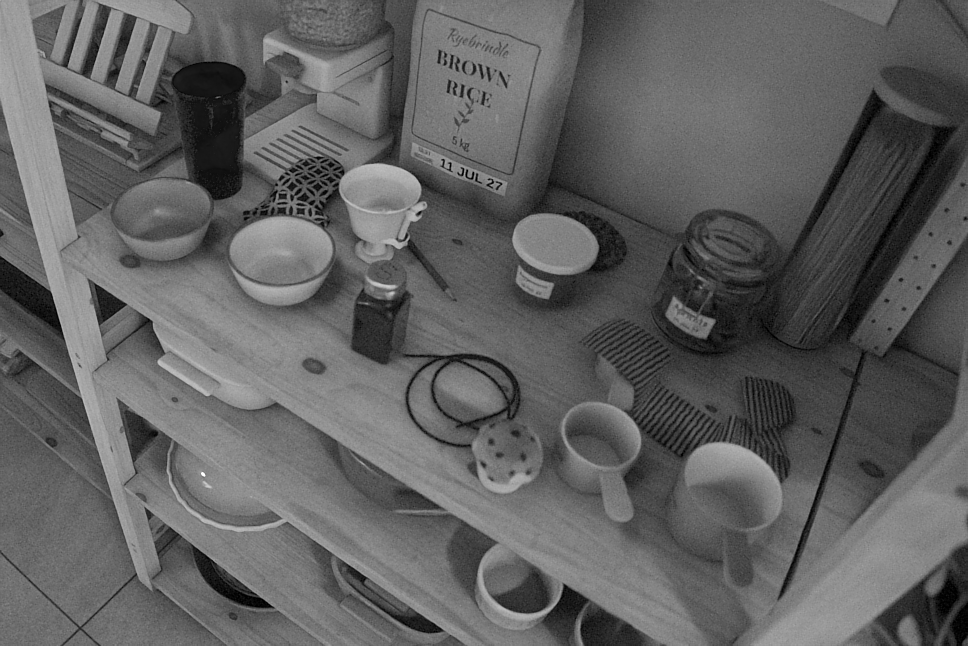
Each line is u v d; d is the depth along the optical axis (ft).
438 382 2.649
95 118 3.679
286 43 3.135
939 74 2.233
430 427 2.519
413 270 3.032
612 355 2.548
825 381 2.637
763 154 2.786
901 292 2.547
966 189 2.228
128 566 5.372
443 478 2.386
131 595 5.221
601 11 2.898
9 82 2.609
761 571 2.137
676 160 3.040
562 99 2.953
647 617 2.056
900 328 2.616
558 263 2.718
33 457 5.992
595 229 3.167
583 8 2.718
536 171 3.075
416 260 3.072
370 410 2.567
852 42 2.364
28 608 5.132
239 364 2.702
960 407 1.381
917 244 2.425
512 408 2.571
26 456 5.997
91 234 3.175
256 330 2.812
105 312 4.896
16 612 5.108
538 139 2.946
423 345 2.764
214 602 5.011
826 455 2.415
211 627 4.891
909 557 1.383
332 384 2.642
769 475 2.143
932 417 2.512
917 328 2.716
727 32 2.629
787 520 2.251
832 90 2.492
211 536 4.085
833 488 2.325
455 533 3.060
